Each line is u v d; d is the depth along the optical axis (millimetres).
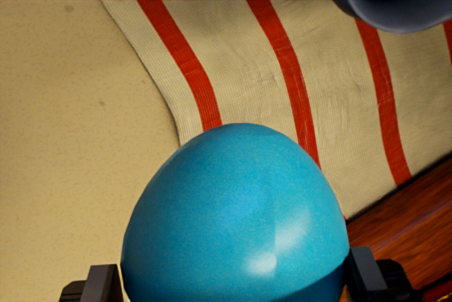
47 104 609
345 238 287
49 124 615
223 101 647
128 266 287
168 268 275
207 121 649
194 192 274
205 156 278
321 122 681
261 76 649
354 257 286
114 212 658
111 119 628
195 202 273
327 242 278
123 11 596
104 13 595
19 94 600
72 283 296
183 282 273
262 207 270
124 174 648
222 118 653
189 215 272
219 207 270
